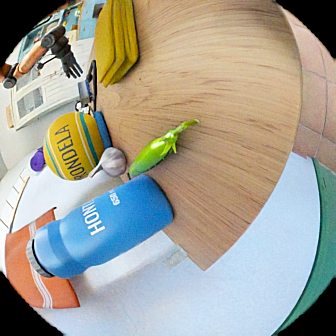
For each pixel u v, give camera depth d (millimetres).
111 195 116
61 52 135
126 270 166
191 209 99
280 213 219
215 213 75
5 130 543
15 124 566
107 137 257
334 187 184
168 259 184
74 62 232
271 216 221
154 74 64
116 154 188
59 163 192
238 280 129
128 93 103
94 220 93
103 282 137
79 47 727
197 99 51
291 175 322
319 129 289
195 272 160
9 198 275
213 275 150
